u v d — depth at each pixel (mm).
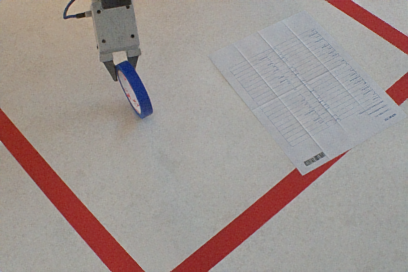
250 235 922
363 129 1011
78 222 960
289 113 1043
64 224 961
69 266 919
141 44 1166
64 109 1093
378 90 1054
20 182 1013
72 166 1022
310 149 999
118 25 998
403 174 957
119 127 1059
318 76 1083
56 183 1005
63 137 1058
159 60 1138
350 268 877
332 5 1182
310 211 936
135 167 1010
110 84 1116
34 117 1089
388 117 1020
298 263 890
